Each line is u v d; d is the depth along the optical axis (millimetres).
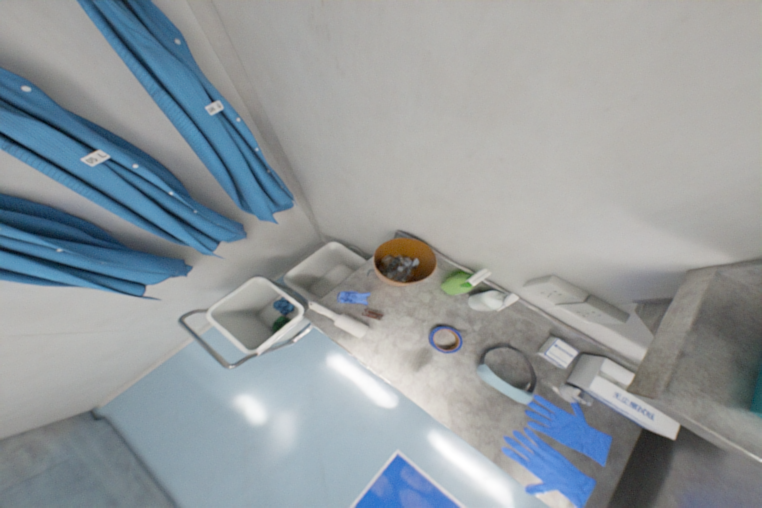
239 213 941
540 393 644
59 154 385
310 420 1281
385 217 778
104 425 1235
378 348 695
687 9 168
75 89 419
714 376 239
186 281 1032
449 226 593
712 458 511
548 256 469
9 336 673
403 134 427
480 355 688
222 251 1047
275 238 1277
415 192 557
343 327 681
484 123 323
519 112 286
